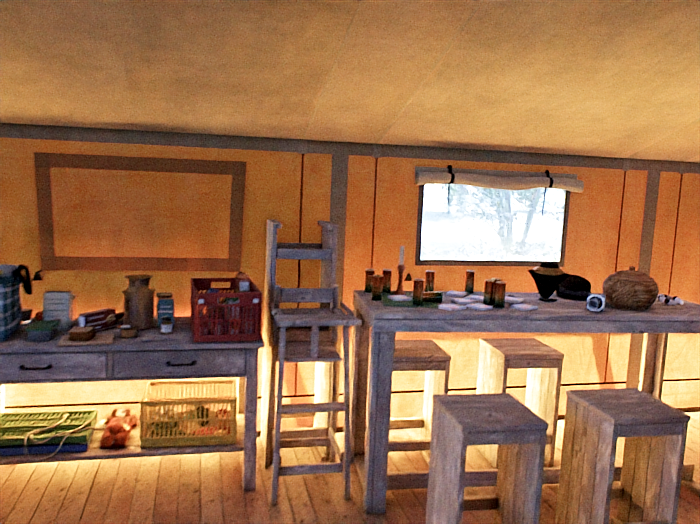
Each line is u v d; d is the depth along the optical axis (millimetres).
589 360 4734
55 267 3756
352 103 3500
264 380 4017
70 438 3323
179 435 3503
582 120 3787
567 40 2875
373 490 3269
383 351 3174
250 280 3754
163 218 3859
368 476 3254
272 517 3208
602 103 3547
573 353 4693
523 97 3441
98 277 3827
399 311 3214
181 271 3918
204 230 3927
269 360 3801
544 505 3442
